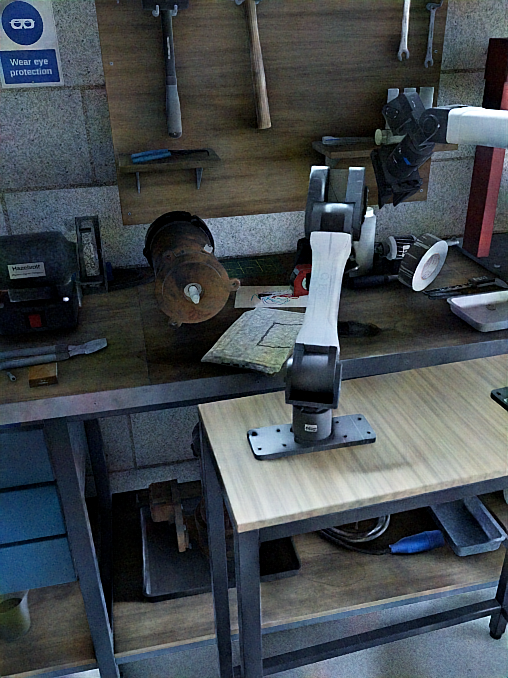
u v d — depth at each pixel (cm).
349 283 146.9
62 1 134.0
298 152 157.9
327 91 152.5
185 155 144.9
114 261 162.8
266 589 160.3
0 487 117.9
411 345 121.7
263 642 164.2
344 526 179.5
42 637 149.3
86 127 146.8
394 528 178.3
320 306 95.9
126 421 186.0
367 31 148.1
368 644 149.4
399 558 168.4
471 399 108.2
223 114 149.8
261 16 141.8
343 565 166.7
